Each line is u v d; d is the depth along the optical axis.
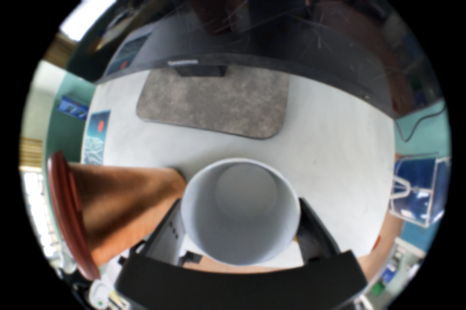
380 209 0.126
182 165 0.177
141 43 0.079
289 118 0.161
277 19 0.052
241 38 0.078
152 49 0.092
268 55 0.091
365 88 0.076
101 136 0.214
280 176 0.077
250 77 0.158
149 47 0.088
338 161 0.148
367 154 0.139
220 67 0.141
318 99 0.156
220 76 0.159
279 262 0.150
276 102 0.151
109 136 0.209
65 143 0.542
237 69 0.161
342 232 0.138
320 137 0.154
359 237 0.130
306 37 0.059
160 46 0.089
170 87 0.174
